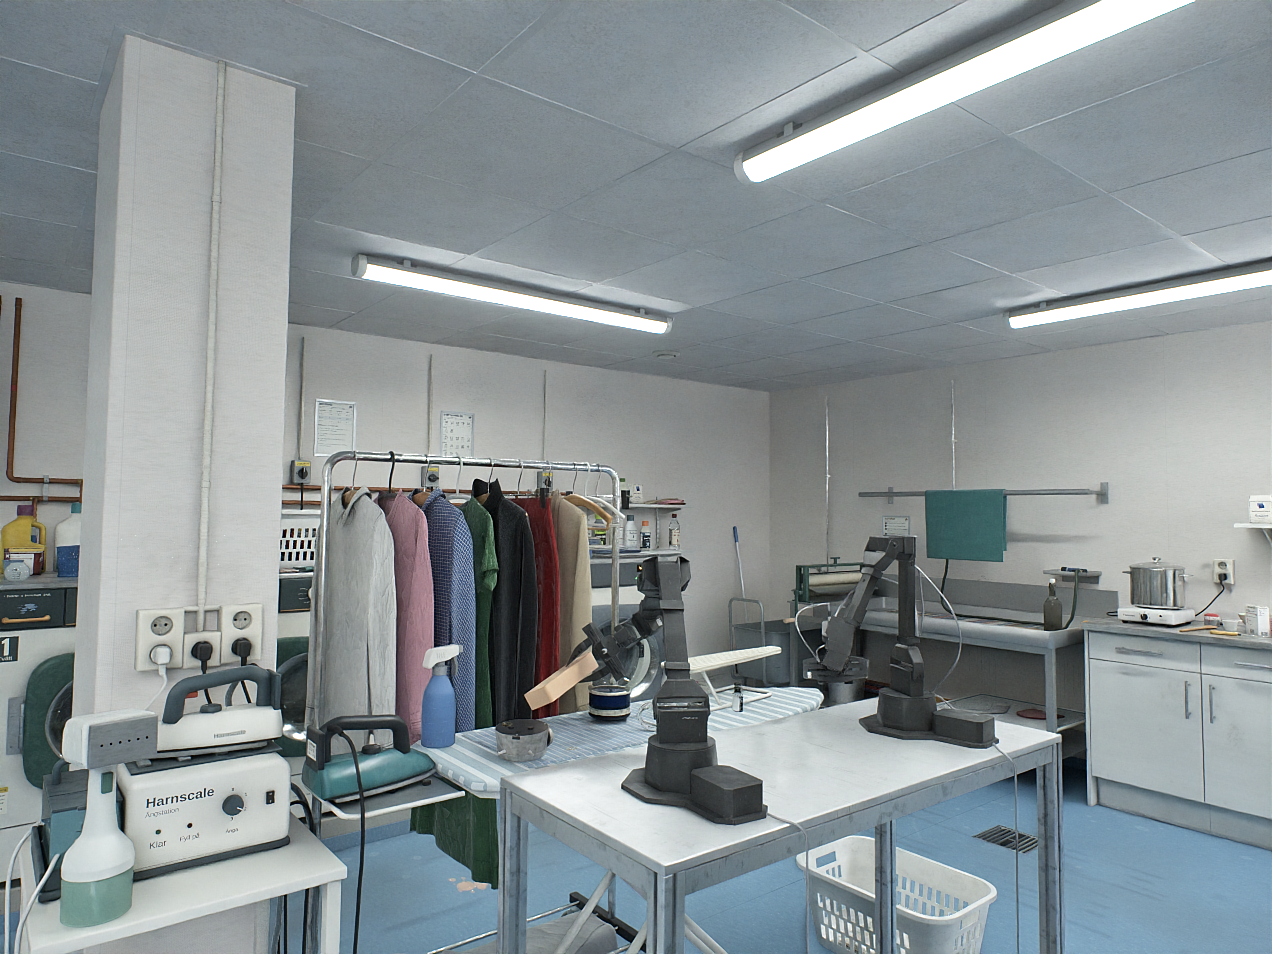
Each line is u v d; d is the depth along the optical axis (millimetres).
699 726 1484
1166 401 4379
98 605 1629
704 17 1621
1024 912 2958
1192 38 1675
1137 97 1913
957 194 2502
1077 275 3329
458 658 2090
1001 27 1644
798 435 6348
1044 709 4650
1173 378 4357
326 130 2120
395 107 1995
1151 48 1713
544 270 3333
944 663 5315
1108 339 4523
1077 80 1841
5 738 2776
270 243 1852
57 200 2623
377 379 4590
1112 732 3984
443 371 4841
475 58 1776
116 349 1659
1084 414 4703
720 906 2981
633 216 2715
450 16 1626
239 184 1816
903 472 5611
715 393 6226
